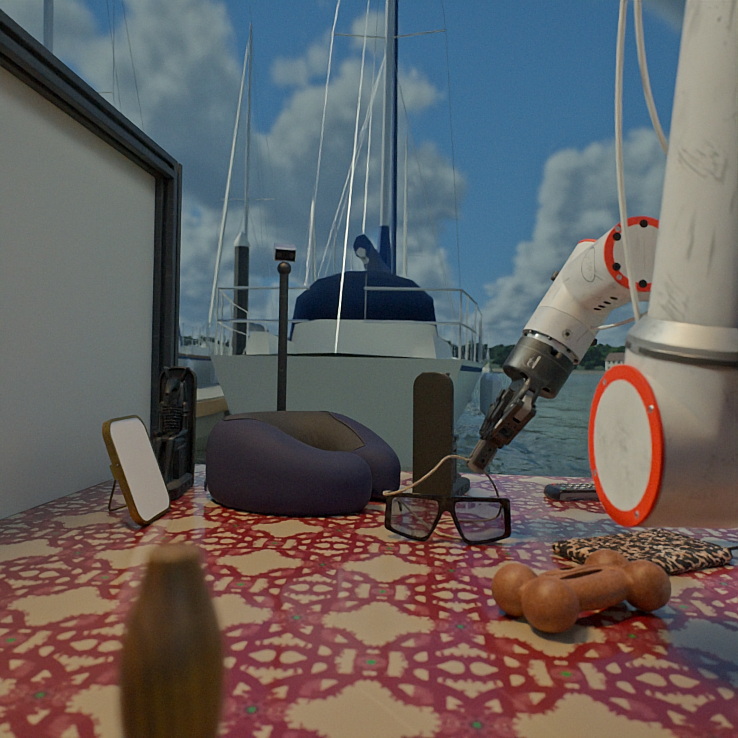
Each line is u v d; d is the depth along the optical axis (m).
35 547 0.658
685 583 0.585
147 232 1.167
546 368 0.708
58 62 0.807
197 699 0.138
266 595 0.533
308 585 0.560
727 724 0.351
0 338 0.763
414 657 0.424
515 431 0.693
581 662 0.422
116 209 1.047
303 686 0.383
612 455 0.448
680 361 0.384
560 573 0.509
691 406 0.384
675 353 0.387
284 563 0.621
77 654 0.419
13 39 0.731
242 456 0.825
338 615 0.494
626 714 0.359
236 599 0.523
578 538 0.736
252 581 0.567
